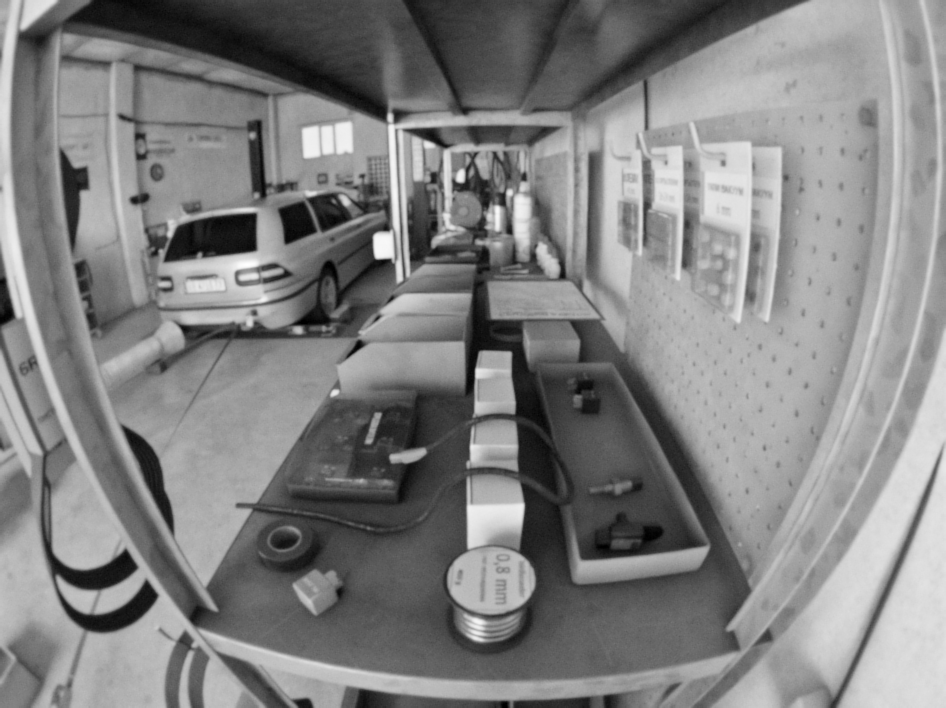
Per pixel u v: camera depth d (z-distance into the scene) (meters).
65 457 0.222
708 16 0.263
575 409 0.612
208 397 3.025
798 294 0.260
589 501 0.433
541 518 0.420
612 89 0.602
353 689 0.641
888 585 0.165
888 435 0.163
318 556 0.376
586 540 0.382
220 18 0.265
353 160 10.280
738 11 0.216
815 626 0.242
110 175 4.842
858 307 0.190
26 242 0.157
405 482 0.483
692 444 0.456
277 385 3.207
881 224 0.213
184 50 0.255
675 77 0.571
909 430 0.144
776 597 0.213
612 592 0.322
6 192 0.133
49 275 0.179
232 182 8.459
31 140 0.144
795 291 0.263
